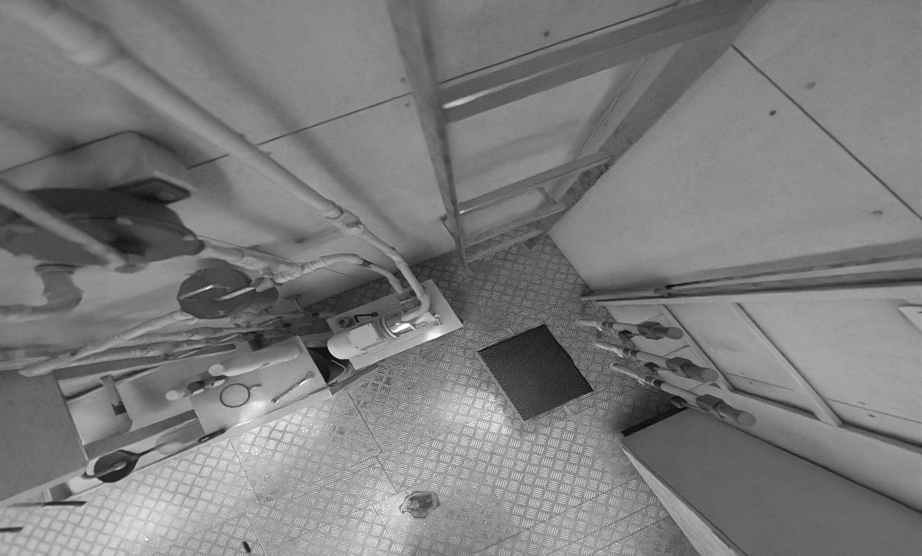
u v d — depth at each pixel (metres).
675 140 0.567
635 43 0.273
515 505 1.204
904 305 0.419
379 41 0.311
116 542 1.182
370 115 0.404
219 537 1.184
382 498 1.211
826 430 0.679
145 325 0.596
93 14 0.212
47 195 0.248
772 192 0.477
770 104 0.412
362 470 1.232
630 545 1.173
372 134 0.442
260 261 0.492
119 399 1.104
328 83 0.335
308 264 0.624
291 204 0.535
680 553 1.167
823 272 0.483
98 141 0.294
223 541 1.181
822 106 0.369
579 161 0.561
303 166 0.451
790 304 0.567
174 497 1.214
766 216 0.507
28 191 0.244
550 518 1.194
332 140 0.422
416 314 0.754
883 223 0.386
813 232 0.461
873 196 0.379
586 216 1.022
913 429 0.511
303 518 1.197
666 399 1.286
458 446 1.251
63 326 0.646
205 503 1.209
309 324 1.322
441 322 1.056
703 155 0.537
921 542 0.549
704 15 0.275
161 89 0.192
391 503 1.207
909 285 0.383
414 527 1.189
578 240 1.189
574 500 1.207
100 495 1.217
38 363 0.585
